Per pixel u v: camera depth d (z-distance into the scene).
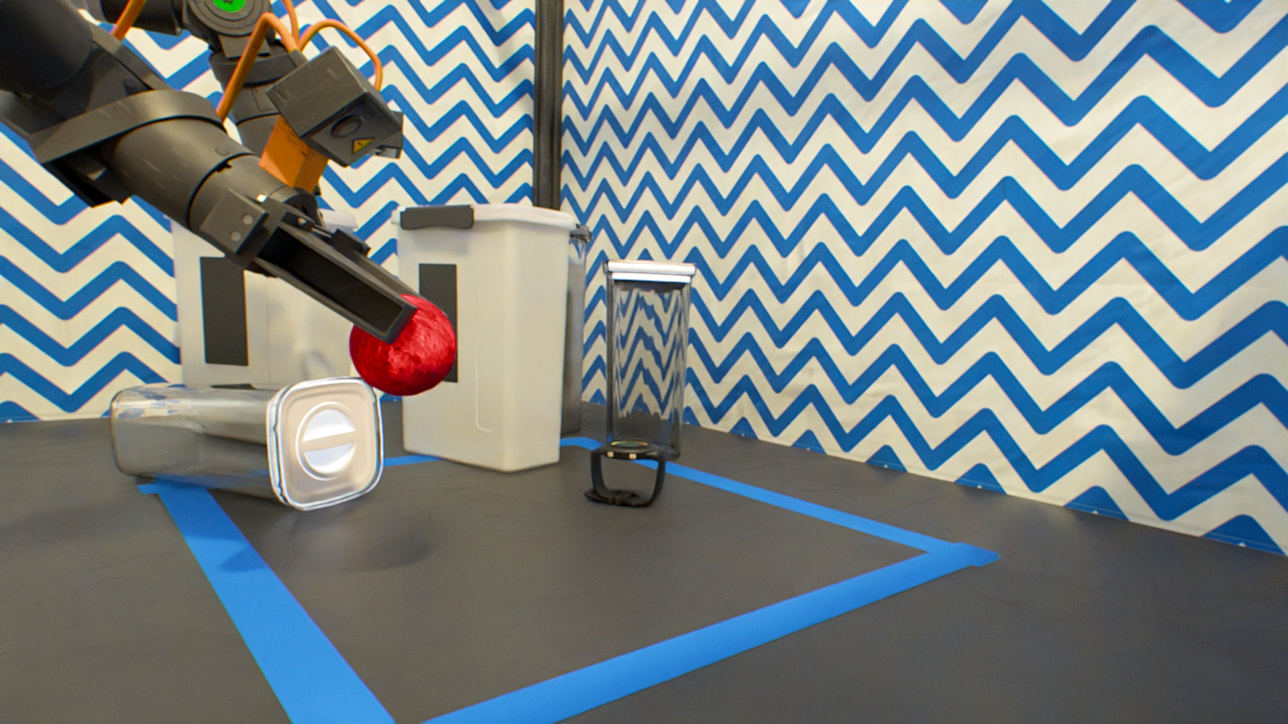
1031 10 0.788
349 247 0.483
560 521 0.662
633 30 1.268
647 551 0.593
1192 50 0.685
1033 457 0.812
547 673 0.395
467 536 0.611
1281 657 0.453
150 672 0.379
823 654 0.430
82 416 1.049
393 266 1.303
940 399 0.889
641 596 0.503
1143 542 0.675
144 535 0.581
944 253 0.875
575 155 1.413
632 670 0.402
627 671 0.400
